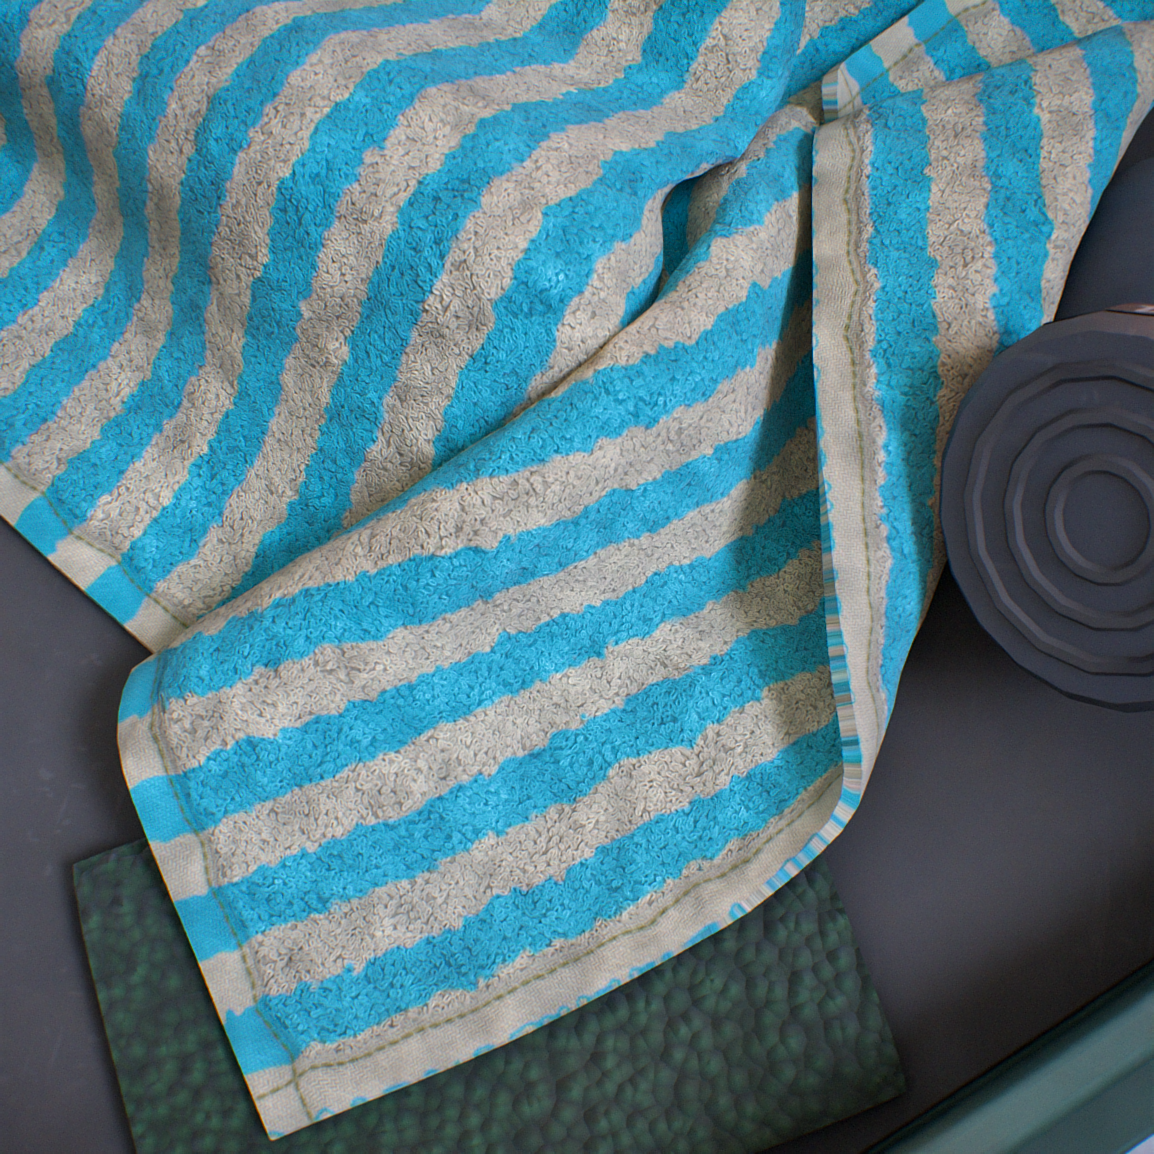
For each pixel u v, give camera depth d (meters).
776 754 0.364
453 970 0.347
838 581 0.351
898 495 0.359
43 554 0.389
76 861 0.367
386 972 0.347
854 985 0.351
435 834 0.353
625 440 0.348
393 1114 0.340
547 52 0.395
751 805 0.359
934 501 0.363
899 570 0.359
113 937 0.353
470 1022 0.343
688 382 0.353
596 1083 0.343
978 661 0.384
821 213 0.383
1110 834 0.370
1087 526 0.332
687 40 0.393
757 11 0.391
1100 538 0.330
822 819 0.348
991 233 0.371
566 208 0.348
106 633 0.386
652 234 0.364
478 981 0.346
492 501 0.343
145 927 0.354
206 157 0.363
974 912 0.364
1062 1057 0.318
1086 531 0.332
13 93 0.403
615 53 0.398
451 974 0.347
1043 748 0.377
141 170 0.379
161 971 0.351
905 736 0.378
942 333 0.365
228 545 0.388
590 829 0.358
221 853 0.350
